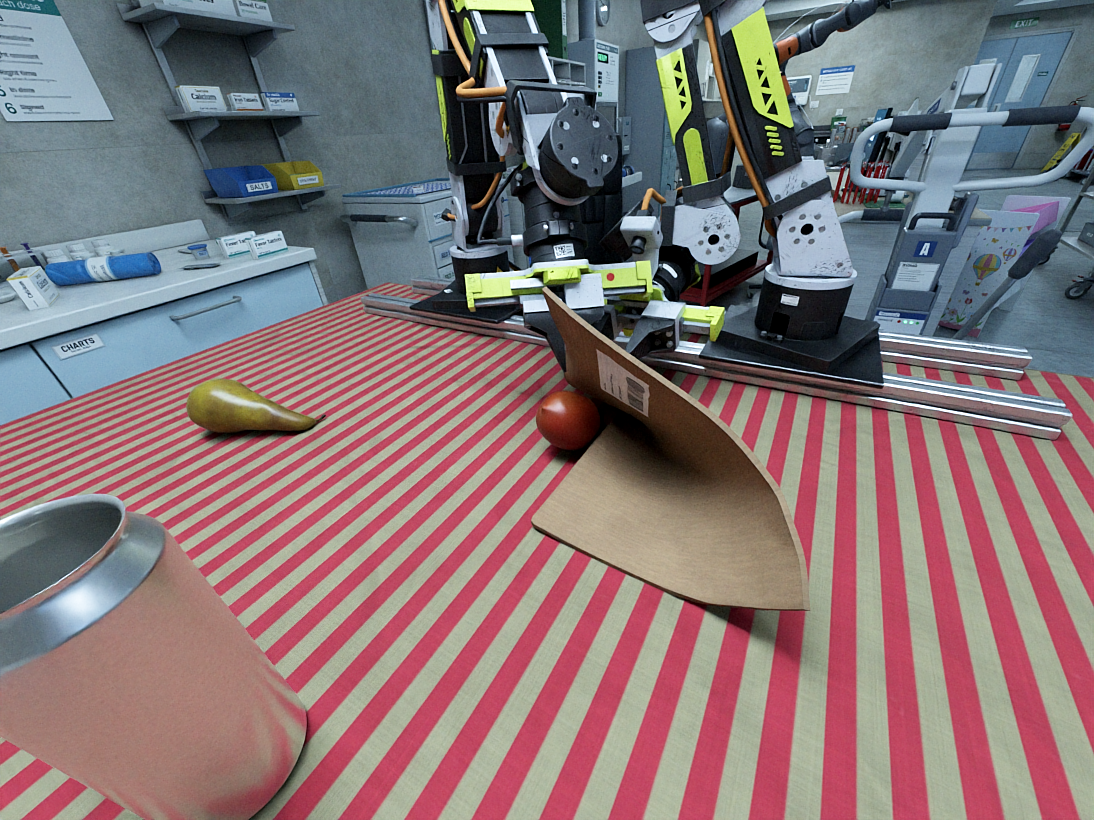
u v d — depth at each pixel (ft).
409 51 7.244
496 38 1.359
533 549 1.115
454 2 1.430
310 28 5.841
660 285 1.622
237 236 4.269
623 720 0.783
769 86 1.328
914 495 1.194
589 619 0.948
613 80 11.604
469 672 0.869
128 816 0.710
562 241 1.363
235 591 1.061
